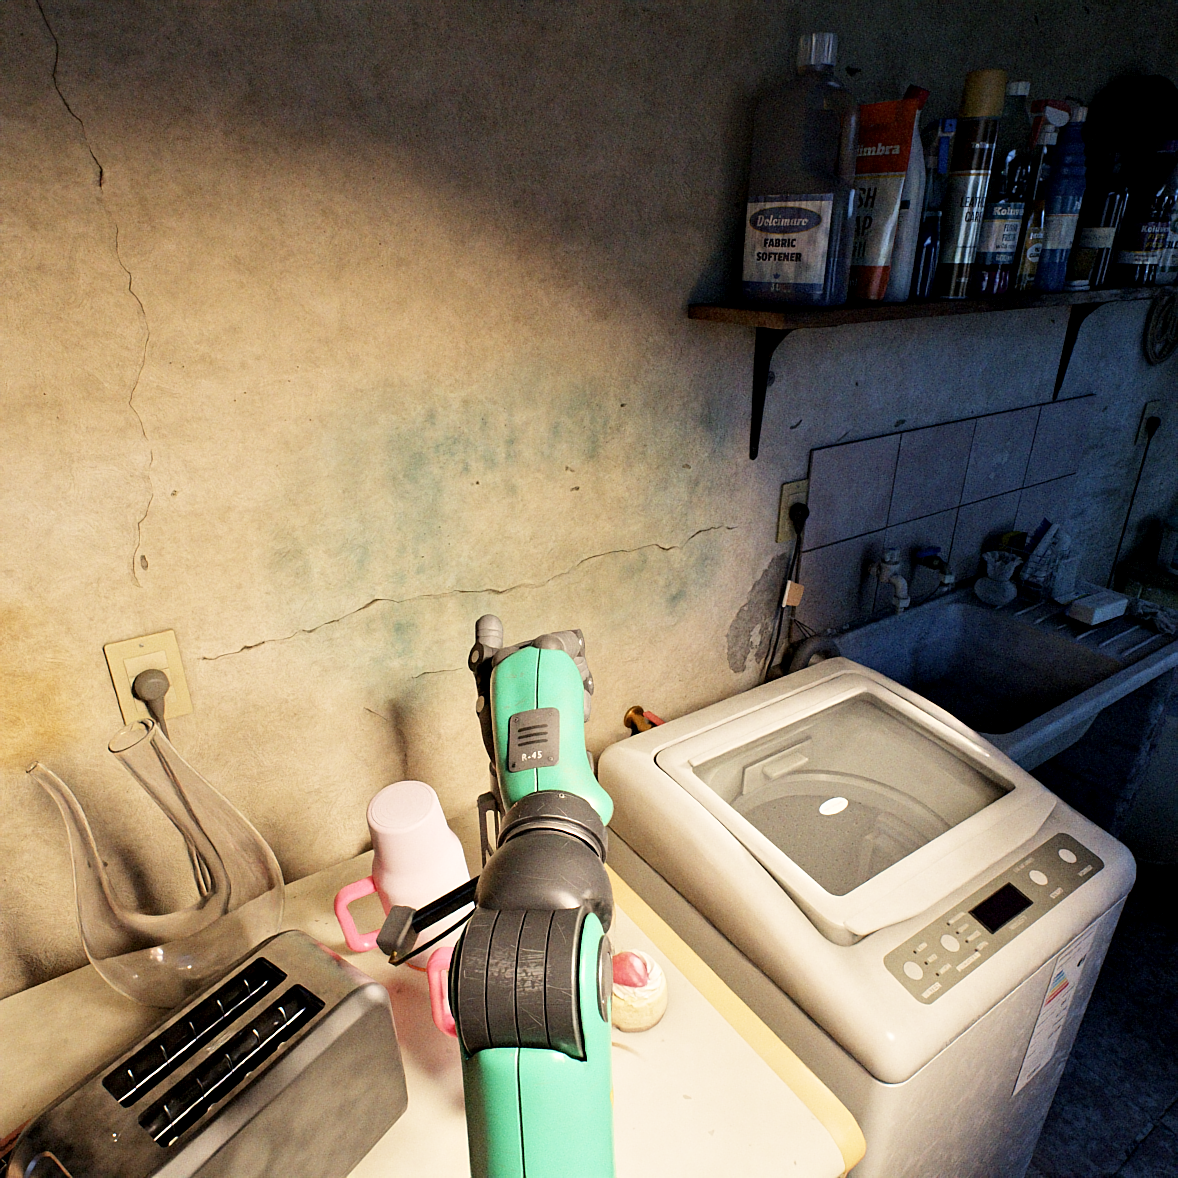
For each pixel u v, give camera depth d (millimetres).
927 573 1890
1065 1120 1681
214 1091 660
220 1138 594
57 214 789
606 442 1254
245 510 987
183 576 973
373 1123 730
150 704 978
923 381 1647
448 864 873
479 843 1131
